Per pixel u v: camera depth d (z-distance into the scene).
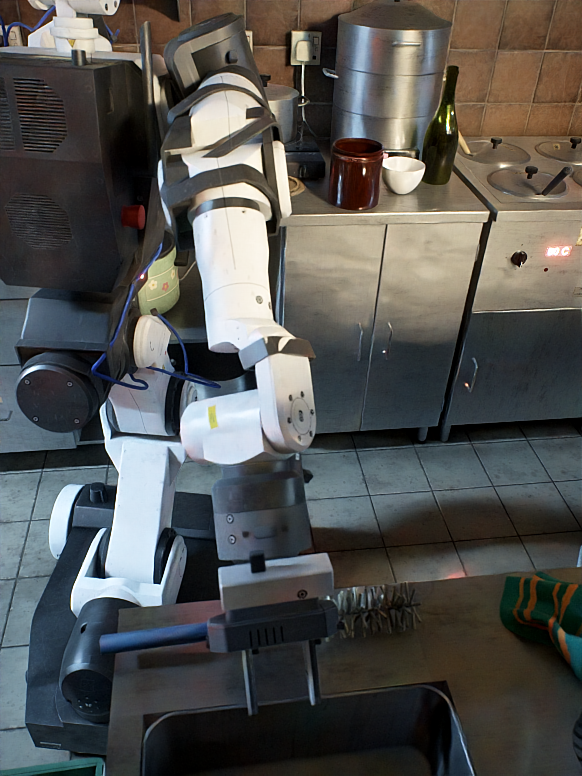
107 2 0.860
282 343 0.595
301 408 0.604
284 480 0.590
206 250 0.624
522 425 2.309
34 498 1.955
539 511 1.990
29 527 1.868
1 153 0.777
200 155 0.664
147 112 0.823
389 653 0.670
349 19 1.704
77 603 1.330
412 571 1.797
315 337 1.852
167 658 0.657
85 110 0.745
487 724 0.617
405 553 1.845
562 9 1.973
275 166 0.654
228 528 0.586
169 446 1.428
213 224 0.622
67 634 1.425
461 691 0.641
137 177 0.891
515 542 1.891
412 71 1.691
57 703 1.286
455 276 1.791
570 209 1.695
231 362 2.067
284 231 1.663
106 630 1.230
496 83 2.079
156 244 1.021
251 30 1.897
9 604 1.669
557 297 1.879
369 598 0.721
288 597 0.522
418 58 1.676
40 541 1.830
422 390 2.026
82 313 0.955
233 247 0.617
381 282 1.771
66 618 1.455
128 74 0.828
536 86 2.103
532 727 0.616
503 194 1.761
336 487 2.037
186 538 1.642
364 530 1.905
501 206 1.693
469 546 1.873
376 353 1.915
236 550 0.580
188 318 1.917
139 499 1.416
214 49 0.823
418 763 0.707
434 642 0.682
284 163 0.658
